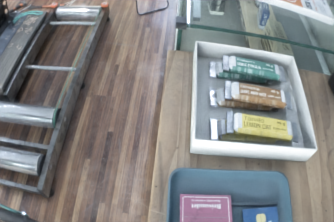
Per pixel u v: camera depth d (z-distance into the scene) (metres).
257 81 0.497
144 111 1.635
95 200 1.313
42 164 1.246
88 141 1.502
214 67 0.509
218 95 0.465
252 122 0.414
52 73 1.781
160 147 0.424
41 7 2.250
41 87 1.708
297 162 0.416
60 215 1.250
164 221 0.358
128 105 1.655
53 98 1.660
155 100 1.685
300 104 0.461
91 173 1.395
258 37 0.526
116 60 1.867
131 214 1.284
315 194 0.383
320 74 0.542
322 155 0.424
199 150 0.410
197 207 0.359
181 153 0.419
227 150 0.403
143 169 1.426
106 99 1.673
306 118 0.432
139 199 1.331
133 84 1.750
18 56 1.626
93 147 1.483
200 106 0.467
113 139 1.518
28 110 1.380
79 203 1.296
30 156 1.228
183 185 0.386
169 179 0.377
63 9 1.986
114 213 1.281
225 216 0.351
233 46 0.507
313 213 0.364
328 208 0.368
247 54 0.518
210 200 0.366
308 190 0.387
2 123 1.532
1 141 1.400
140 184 1.378
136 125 1.578
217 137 0.423
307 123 0.426
